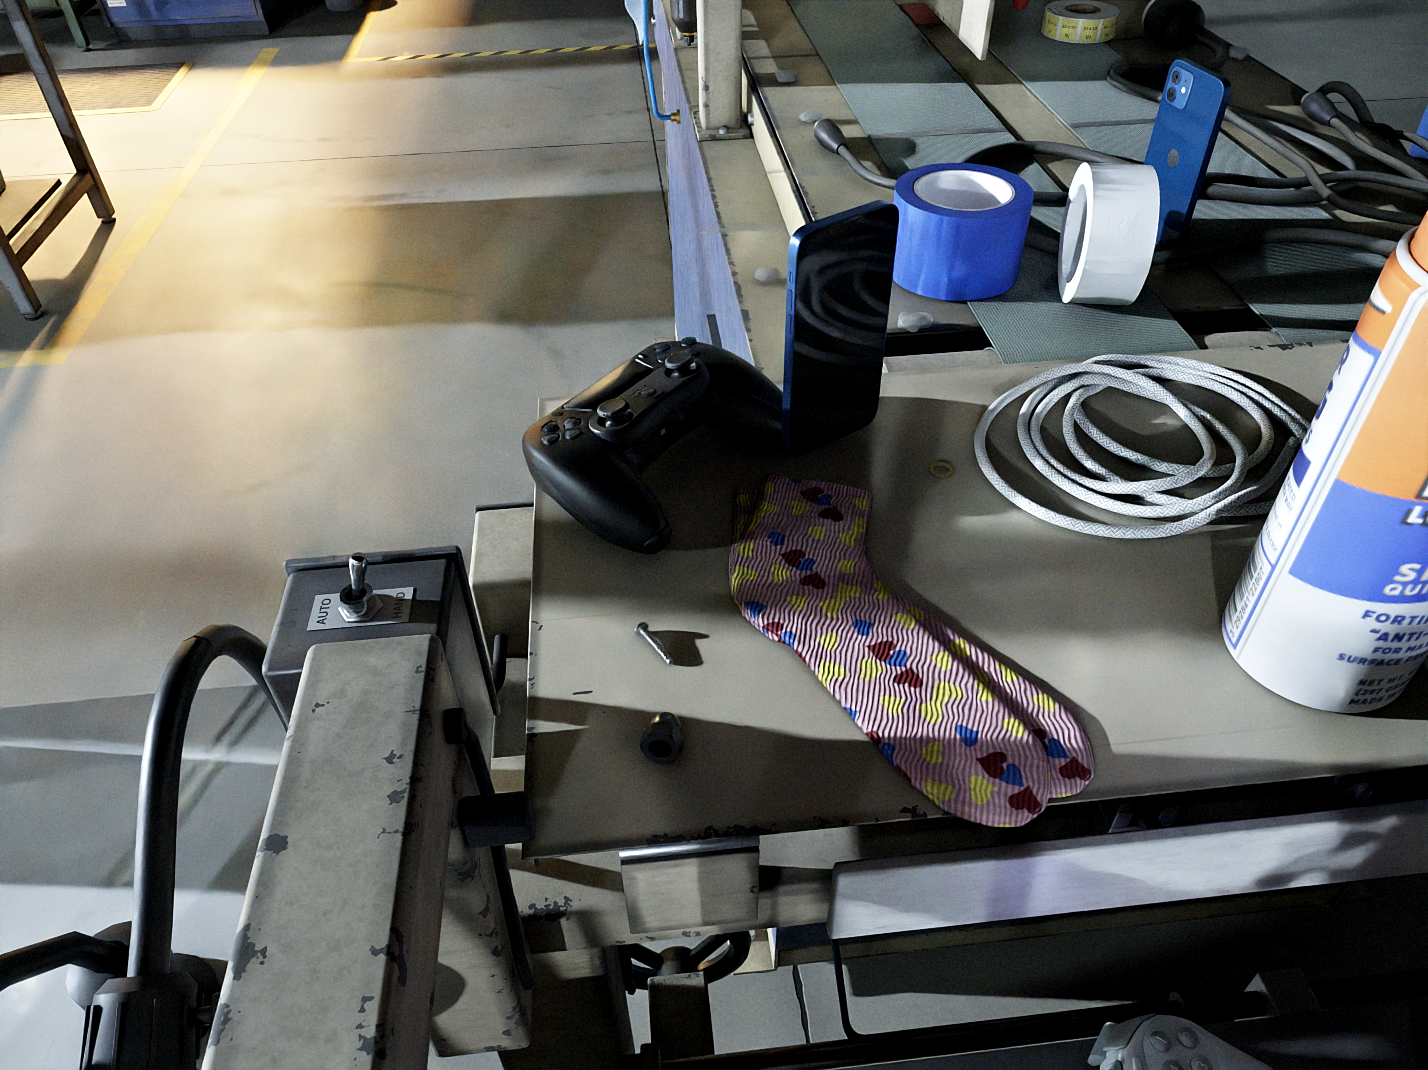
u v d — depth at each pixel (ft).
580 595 1.746
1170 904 4.319
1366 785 1.618
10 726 2.151
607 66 13.859
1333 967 4.461
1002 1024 2.141
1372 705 1.514
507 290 9.178
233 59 14.352
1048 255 2.937
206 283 9.369
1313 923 4.613
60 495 7.073
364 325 8.752
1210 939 4.565
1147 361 2.217
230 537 6.714
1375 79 12.984
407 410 7.782
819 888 1.609
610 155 11.504
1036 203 3.201
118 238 10.105
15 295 8.729
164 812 1.188
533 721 1.545
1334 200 3.015
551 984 1.864
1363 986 2.186
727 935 2.595
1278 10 15.330
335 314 8.902
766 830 1.399
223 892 1.858
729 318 3.451
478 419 7.678
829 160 3.508
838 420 2.033
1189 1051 1.561
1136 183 2.484
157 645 6.002
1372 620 1.398
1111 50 4.329
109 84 13.534
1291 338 2.582
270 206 10.617
